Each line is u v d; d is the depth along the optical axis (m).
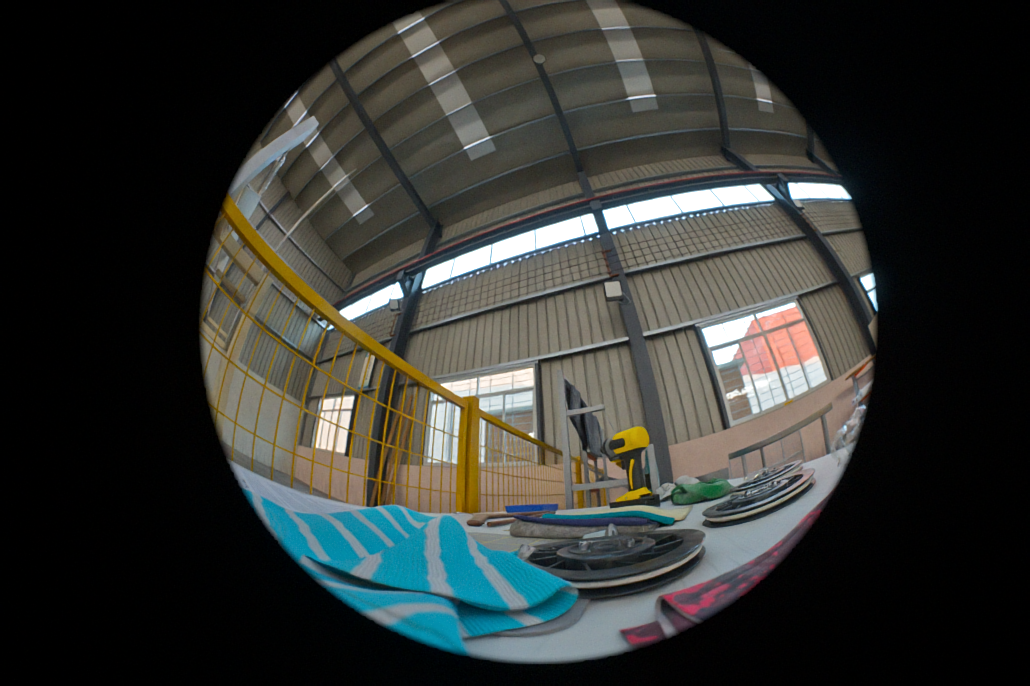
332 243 10.710
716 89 5.246
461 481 0.819
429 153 8.181
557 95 6.744
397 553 0.085
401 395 6.603
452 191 9.528
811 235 4.320
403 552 0.088
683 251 5.937
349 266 11.955
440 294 8.265
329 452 6.216
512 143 8.166
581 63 5.713
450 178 9.088
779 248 4.888
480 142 7.936
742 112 5.872
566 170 9.015
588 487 1.059
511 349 6.165
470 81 6.171
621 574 0.086
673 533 0.148
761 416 3.353
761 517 0.127
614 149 8.256
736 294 4.849
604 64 5.574
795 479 0.150
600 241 7.102
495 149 8.317
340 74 4.273
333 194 8.582
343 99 5.479
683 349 4.750
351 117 6.252
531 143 8.185
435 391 0.848
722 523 0.163
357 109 5.696
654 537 0.164
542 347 5.908
